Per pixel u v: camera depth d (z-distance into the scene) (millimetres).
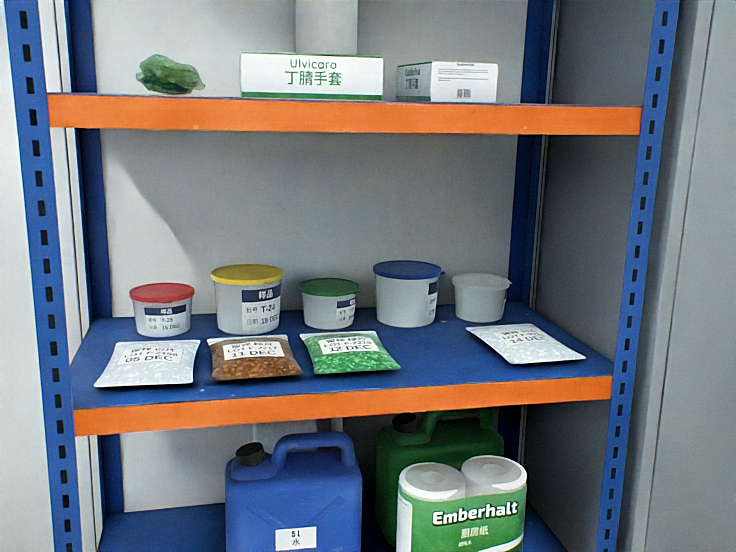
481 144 1532
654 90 1096
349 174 1488
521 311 1550
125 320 1428
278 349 1206
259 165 1446
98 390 1093
